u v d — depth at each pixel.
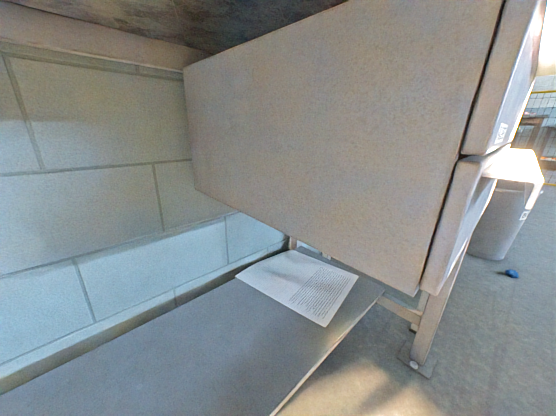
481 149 0.163
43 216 0.460
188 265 0.724
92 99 0.463
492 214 1.210
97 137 0.484
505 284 1.084
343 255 0.272
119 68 0.479
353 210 0.249
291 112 0.283
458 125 0.168
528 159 0.278
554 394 0.632
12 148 0.407
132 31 0.425
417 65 0.179
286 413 0.574
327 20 0.224
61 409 0.416
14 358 0.489
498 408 0.596
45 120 0.426
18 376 0.502
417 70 0.179
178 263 0.698
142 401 0.431
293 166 0.300
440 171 0.183
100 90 0.467
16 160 0.415
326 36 0.228
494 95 0.153
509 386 0.649
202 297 0.693
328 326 0.605
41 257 0.475
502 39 0.145
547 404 0.608
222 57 0.362
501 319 0.880
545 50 0.270
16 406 0.418
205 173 0.499
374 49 0.199
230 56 0.347
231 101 0.370
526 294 1.021
